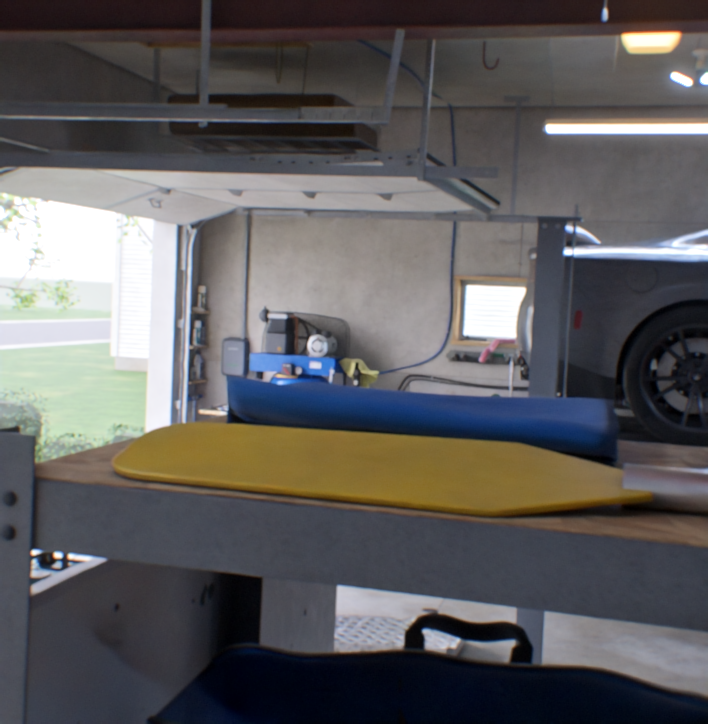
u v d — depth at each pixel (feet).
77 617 3.007
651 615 2.141
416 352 27.527
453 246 27.121
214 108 15.693
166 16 16.366
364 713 3.644
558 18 14.887
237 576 4.047
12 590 2.499
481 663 3.338
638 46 17.341
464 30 15.079
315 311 28.171
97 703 3.155
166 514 2.402
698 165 25.566
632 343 17.671
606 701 3.377
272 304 28.469
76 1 16.732
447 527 2.239
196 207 25.467
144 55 22.769
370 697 3.609
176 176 20.130
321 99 21.211
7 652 2.510
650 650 20.057
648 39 17.219
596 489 2.400
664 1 14.526
